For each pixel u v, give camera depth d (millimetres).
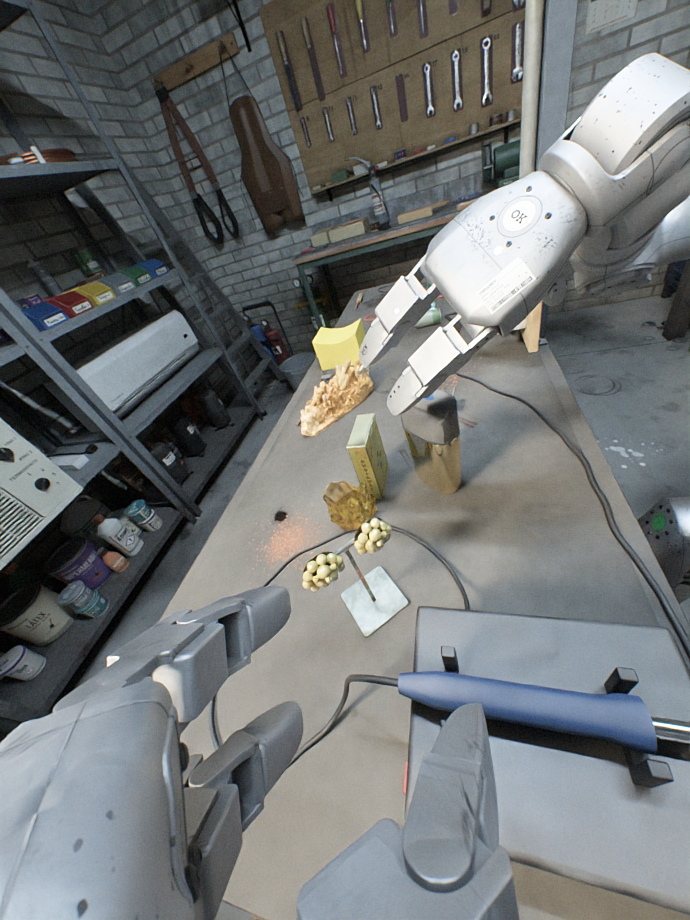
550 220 190
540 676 191
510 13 1598
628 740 147
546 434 431
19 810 53
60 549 1426
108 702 75
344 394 585
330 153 2082
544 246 192
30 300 1451
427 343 241
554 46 382
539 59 395
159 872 51
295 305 2608
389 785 227
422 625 228
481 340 224
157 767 63
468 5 1606
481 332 221
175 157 2270
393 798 222
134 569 1478
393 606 314
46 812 52
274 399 2643
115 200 1963
